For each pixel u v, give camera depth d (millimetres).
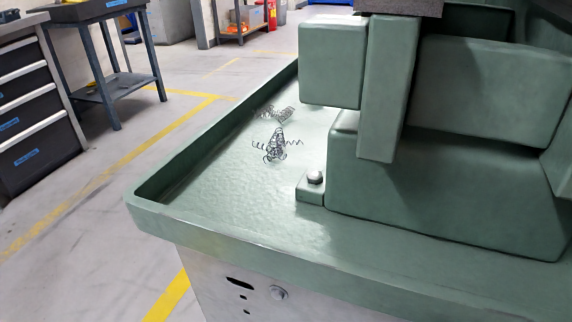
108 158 1816
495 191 246
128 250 1238
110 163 1771
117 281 1115
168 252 1229
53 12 1656
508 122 211
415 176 268
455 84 211
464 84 209
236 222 329
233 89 2648
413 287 220
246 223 327
